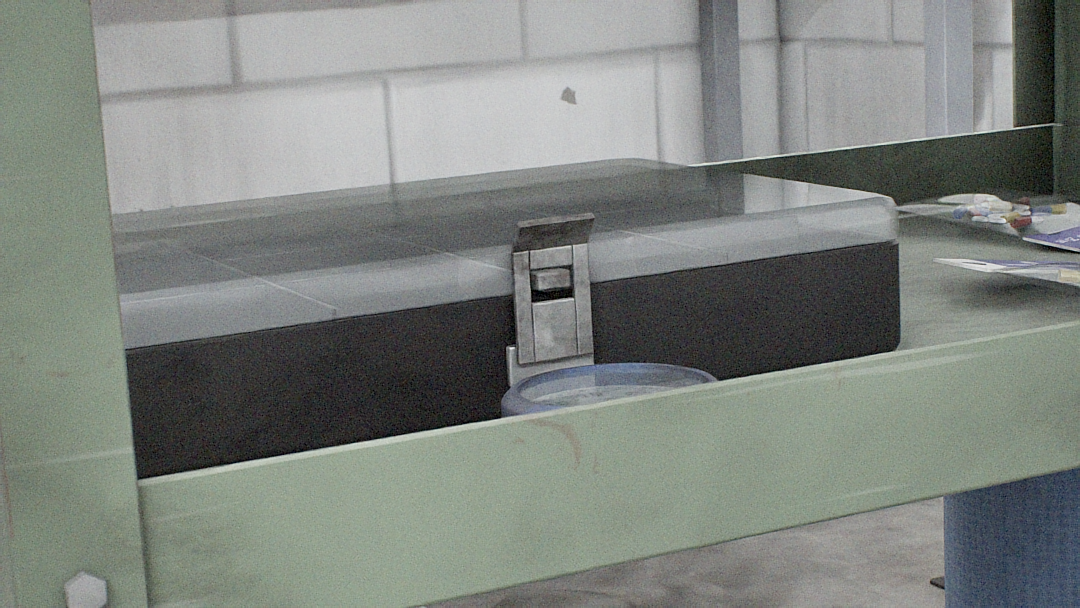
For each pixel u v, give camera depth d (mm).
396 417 650
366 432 646
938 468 568
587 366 630
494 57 2667
